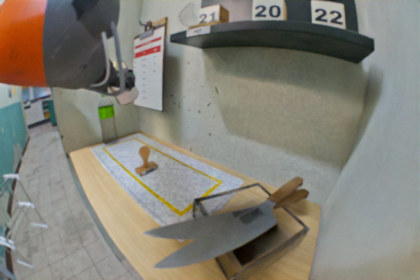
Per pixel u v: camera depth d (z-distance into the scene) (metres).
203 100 0.446
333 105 0.244
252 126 0.379
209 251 0.173
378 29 0.087
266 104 0.338
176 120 0.545
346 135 0.241
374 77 0.143
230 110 0.403
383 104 0.117
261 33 0.204
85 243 0.879
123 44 0.503
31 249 0.572
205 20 0.263
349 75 0.200
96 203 0.284
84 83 0.170
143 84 0.512
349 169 0.221
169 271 0.183
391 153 0.089
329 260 0.143
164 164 0.454
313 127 0.286
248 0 0.249
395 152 0.081
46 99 3.983
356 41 0.108
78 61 0.112
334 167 0.275
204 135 0.486
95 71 0.169
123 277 0.730
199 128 0.490
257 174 0.412
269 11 0.186
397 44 0.051
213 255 0.169
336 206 0.223
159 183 0.371
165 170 0.425
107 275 0.707
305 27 0.147
